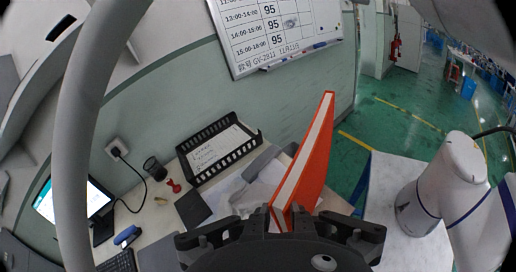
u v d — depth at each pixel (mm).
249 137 714
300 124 1239
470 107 906
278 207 149
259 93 883
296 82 1002
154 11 407
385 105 1646
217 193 543
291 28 759
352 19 1021
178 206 517
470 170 96
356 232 68
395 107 1562
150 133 639
